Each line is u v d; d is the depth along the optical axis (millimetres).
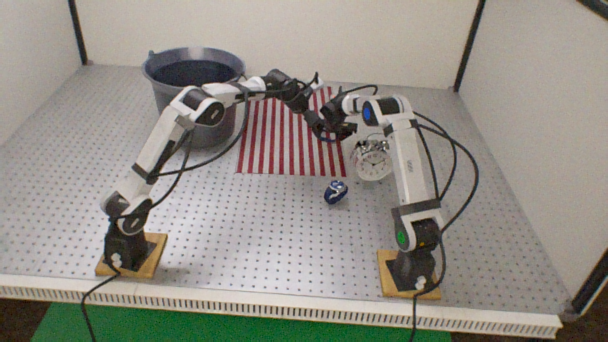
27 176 1284
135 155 1393
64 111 1577
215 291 1007
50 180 1276
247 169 1364
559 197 1116
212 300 987
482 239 1182
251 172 1353
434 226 971
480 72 1656
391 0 1686
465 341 1975
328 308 987
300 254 1105
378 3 1695
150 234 1111
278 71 1174
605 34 991
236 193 1275
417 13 1710
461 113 1726
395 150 982
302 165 1396
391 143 994
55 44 1661
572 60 1104
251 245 1120
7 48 1391
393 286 1024
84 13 1769
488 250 1151
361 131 1581
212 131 1416
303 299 1003
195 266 1057
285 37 1788
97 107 1611
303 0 1701
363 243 1147
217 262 1070
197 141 1423
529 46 1316
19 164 1326
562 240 1091
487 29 1622
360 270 1075
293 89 1171
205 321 1721
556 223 1120
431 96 1827
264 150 1450
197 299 988
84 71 1833
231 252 1098
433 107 1753
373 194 1308
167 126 955
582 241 1017
